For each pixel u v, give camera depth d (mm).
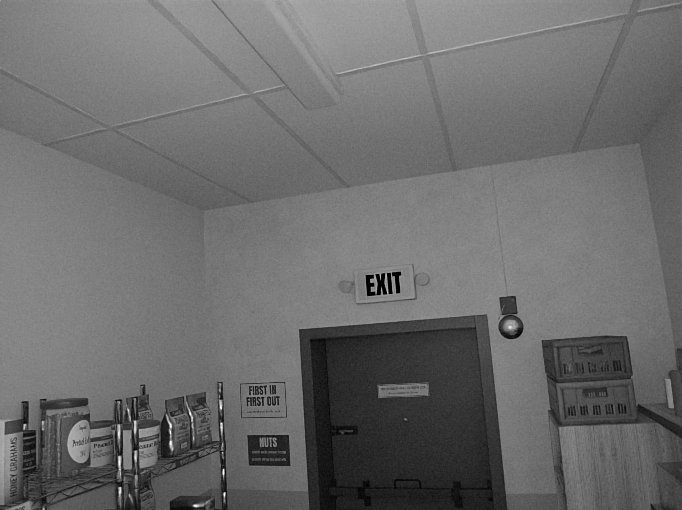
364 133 2160
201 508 2072
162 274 2697
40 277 1940
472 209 2679
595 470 1925
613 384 1975
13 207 1855
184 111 1832
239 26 1252
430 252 2713
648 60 1678
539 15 1403
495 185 2661
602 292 2433
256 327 2954
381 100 1868
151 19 1309
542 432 2424
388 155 2441
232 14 1203
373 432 2917
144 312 2519
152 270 2619
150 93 1692
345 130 2116
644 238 2410
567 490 1945
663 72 1766
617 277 2422
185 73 1586
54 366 1954
